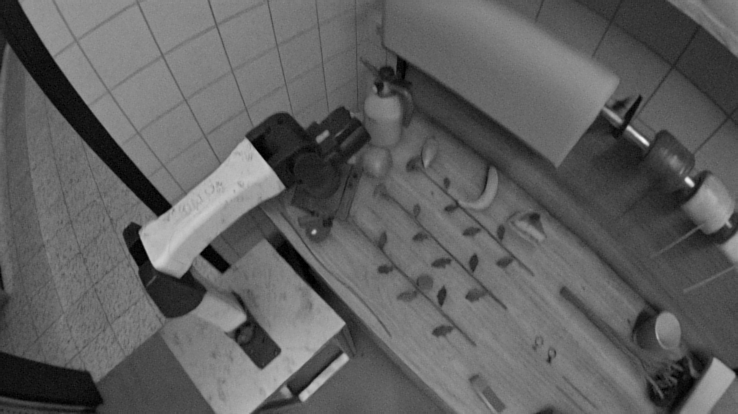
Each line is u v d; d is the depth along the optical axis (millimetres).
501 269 861
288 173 403
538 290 832
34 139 2277
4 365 829
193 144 923
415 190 972
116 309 1630
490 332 783
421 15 633
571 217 879
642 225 691
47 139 2266
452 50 637
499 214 938
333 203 558
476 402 703
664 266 689
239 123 1007
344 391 1496
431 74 732
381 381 1522
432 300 823
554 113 548
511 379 726
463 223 924
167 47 668
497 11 538
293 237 899
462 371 739
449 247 890
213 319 552
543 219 932
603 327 743
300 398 1356
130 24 562
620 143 628
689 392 608
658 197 615
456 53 635
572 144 558
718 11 245
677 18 409
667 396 579
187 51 714
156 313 1637
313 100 1187
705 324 640
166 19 618
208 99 860
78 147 2205
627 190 678
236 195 376
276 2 797
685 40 421
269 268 833
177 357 716
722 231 425
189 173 983
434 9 603
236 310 592
